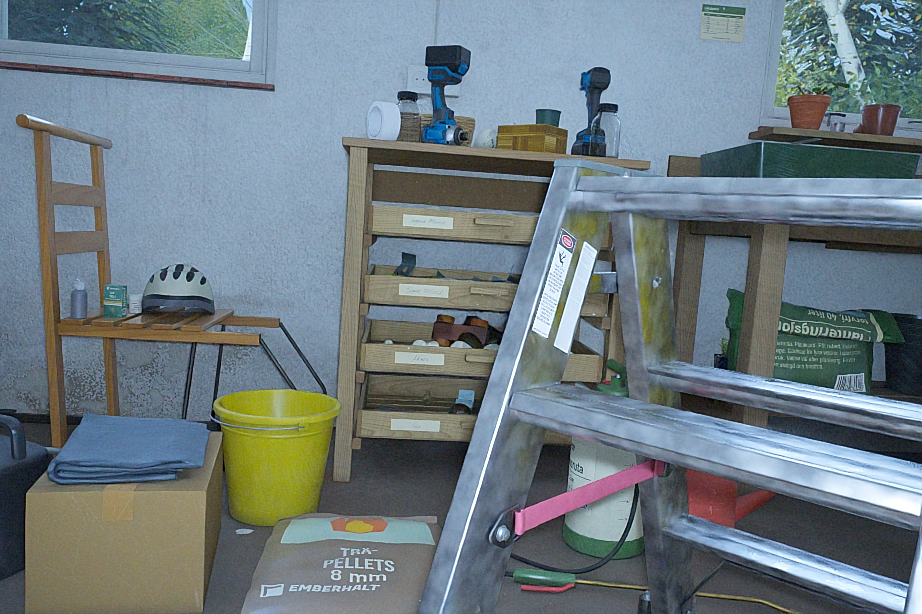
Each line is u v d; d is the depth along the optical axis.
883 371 2.673
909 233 1.980
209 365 2.470
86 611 1.257
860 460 0.593
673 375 0.941
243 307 2.458
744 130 2.529
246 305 2.458
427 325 2.473
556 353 0.806
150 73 2.429
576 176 0.792
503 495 0.766
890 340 2.241
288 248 2.448
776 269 1.950
